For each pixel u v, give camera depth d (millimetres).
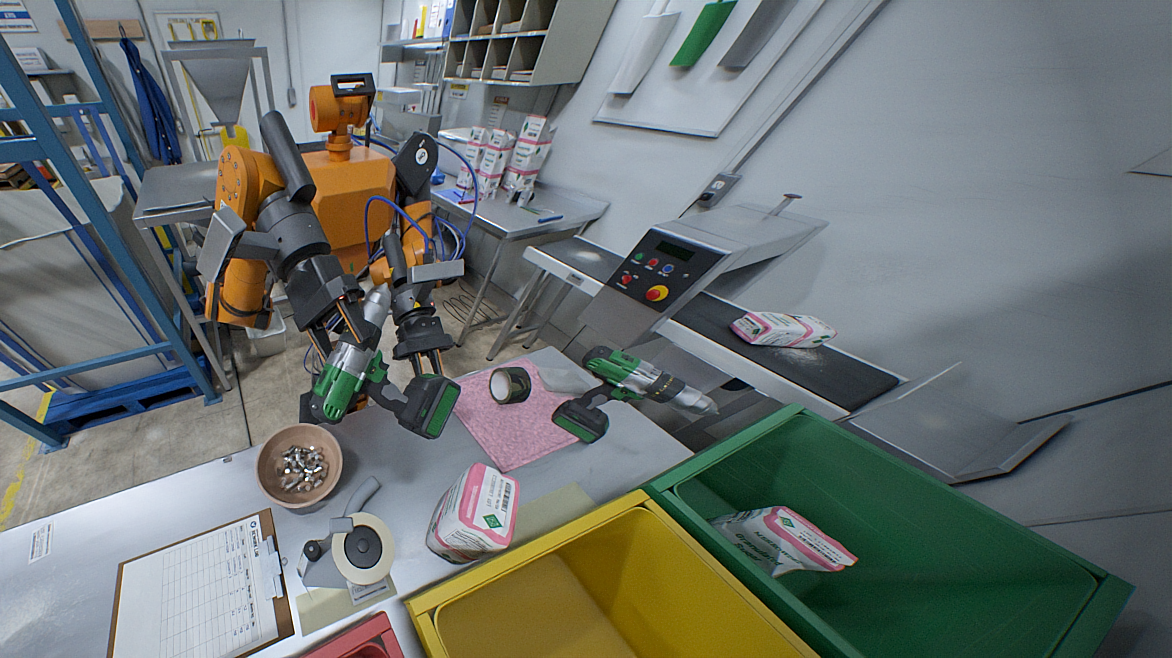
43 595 524
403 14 2612
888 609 402
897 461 422
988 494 639
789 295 1171
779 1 982
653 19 1228
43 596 523
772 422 470
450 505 455
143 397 1811
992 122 795
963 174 842
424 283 468
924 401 865
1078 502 510
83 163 2855
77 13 1412
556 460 666
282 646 469
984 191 825
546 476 642
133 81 2528
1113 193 707
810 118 1027
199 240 305
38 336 1473
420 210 718
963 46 800
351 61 3028
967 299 883
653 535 390
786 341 994
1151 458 526
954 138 840
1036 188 772
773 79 1070
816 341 978
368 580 480
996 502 604
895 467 420
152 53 2530
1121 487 498
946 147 852
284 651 465
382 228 692
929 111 859
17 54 2219
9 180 4648
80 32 1442
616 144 1527
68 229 1220
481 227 1702
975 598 365
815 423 472
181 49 1409
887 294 991
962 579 392
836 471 465
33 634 488
